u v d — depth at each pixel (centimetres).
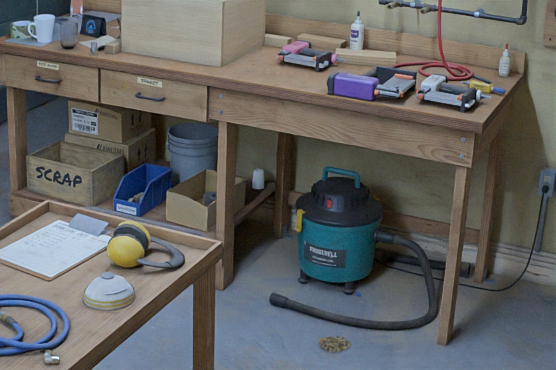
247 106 382.1
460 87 364.5
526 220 429.5
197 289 268.0
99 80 404.5
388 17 427.0
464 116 349.1
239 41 403.7
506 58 397.7
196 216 414.8
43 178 438.8
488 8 408.3
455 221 364.4
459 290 424.4
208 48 392.0
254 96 379.6
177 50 397.8
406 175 445.9
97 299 235.8
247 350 373.2
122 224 261.8
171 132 458.2
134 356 365.0
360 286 424.5
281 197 457.2
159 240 266.6
